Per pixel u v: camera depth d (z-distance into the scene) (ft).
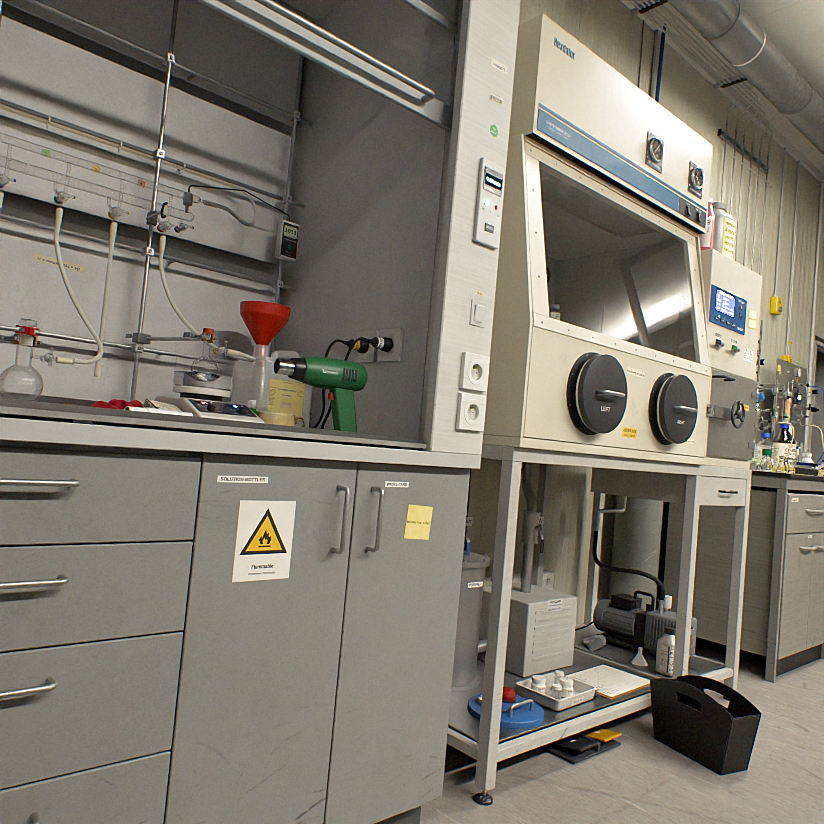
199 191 6.507
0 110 5.409
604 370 6.555
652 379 7.475
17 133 5.491
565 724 6.789
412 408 5.510
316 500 4.501
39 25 5.736
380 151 6.183
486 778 5.933
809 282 17.639
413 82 4.994
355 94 6.579
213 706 4.056
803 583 10.817
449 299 5.125
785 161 16.413
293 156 6.925
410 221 5.765
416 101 5.198
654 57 12.245
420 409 5.439
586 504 11.300
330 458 4.456
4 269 5.455
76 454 3.520
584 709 7.185
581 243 9.363
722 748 6.923
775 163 16.026
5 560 3.320
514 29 5.534
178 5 6.329
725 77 13.430
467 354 5.210
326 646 4.583
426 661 5.197
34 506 3.398
